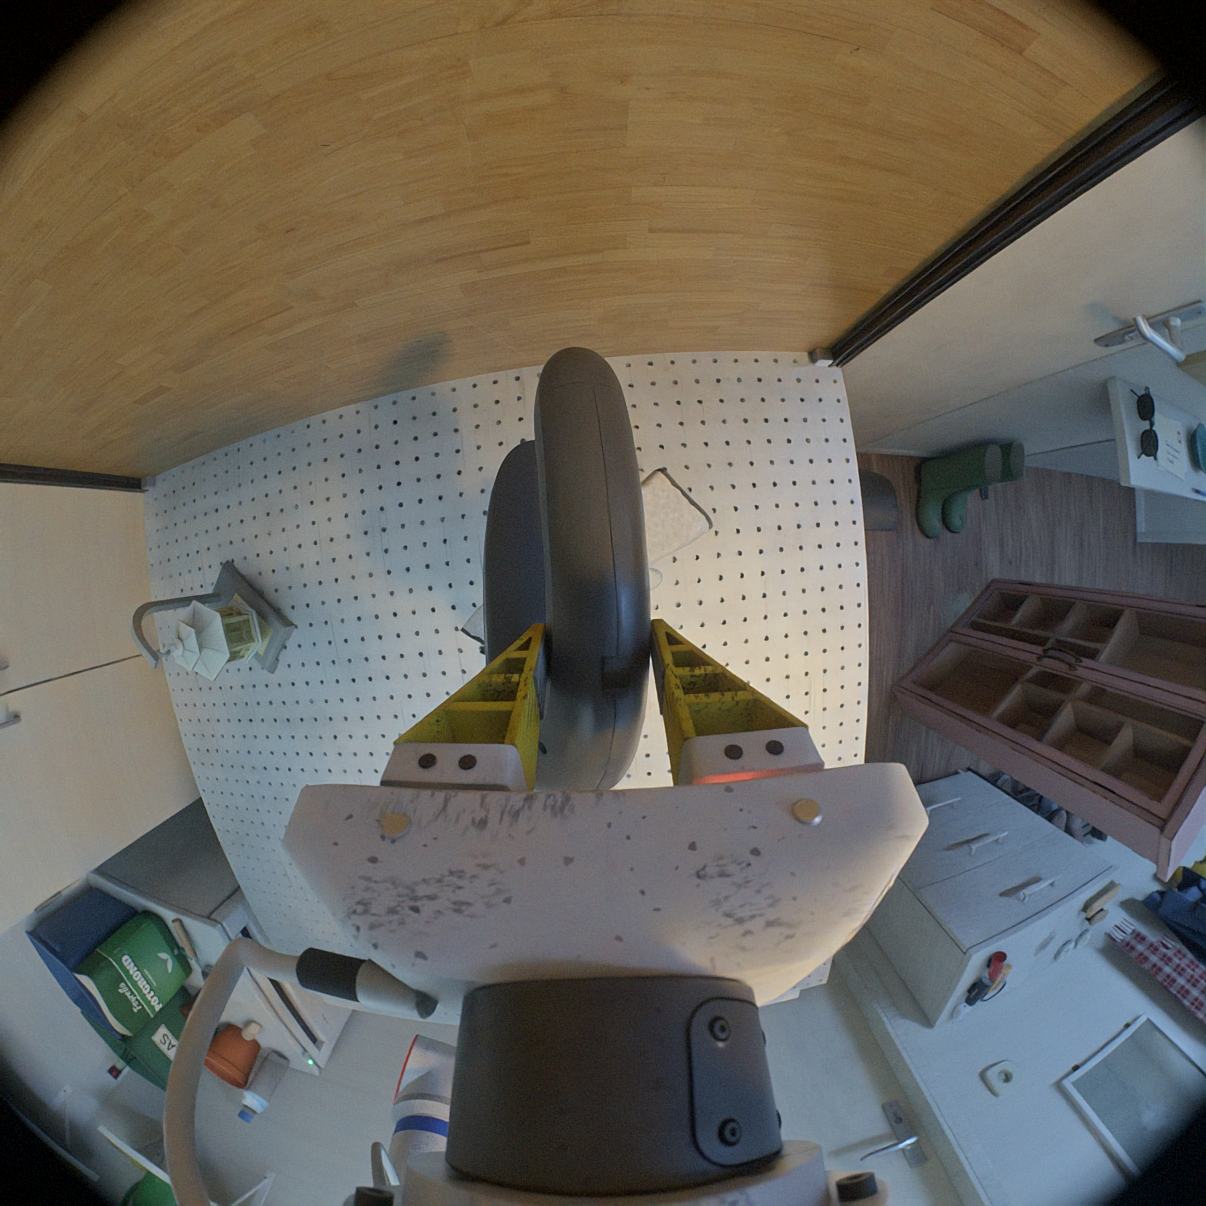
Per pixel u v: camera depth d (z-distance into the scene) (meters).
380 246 0.212
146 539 0.474
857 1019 0.802
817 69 0.099
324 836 0.069
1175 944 0.403
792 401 0.466
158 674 0.702
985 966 0.608
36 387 0.159
